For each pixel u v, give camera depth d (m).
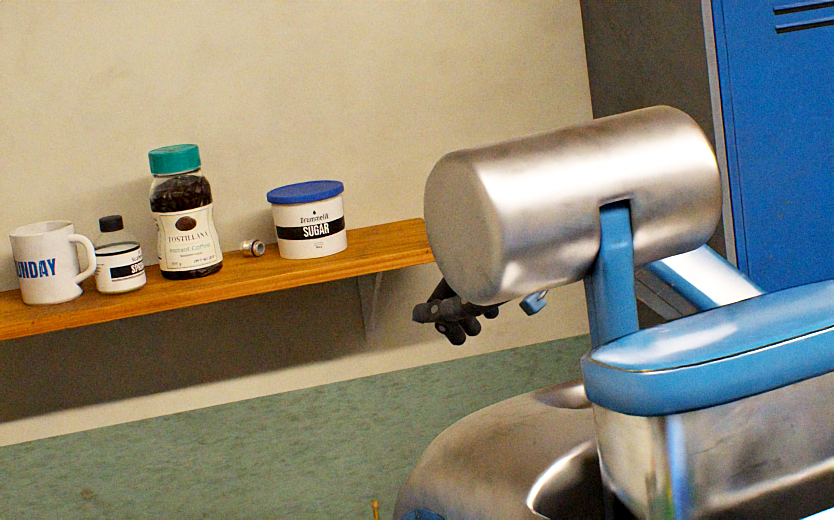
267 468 2.778
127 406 2.714
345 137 2.716
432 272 2.782
